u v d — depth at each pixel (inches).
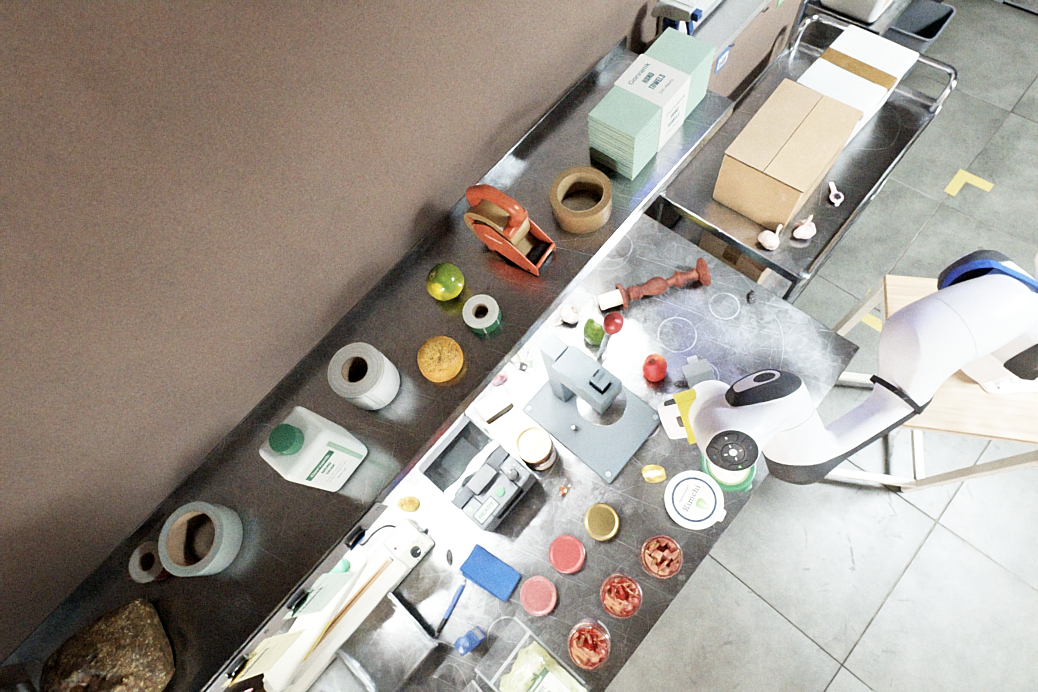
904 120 63.38
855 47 60.10
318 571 32.91
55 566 30.79
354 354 33.81
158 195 22.80
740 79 69.31
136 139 20.89
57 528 29.27
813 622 74.67
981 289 30.47
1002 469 58.36
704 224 62.01
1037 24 104.07
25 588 30.09
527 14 33.03
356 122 28.29
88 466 28.38
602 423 46.62
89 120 19.37
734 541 79.79
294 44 23.33
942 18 98.40
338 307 36.18
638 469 52.63
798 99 57.28
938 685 70.18
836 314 89.62
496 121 37.03
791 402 31.65
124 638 30.13
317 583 33.84
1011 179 93.56
